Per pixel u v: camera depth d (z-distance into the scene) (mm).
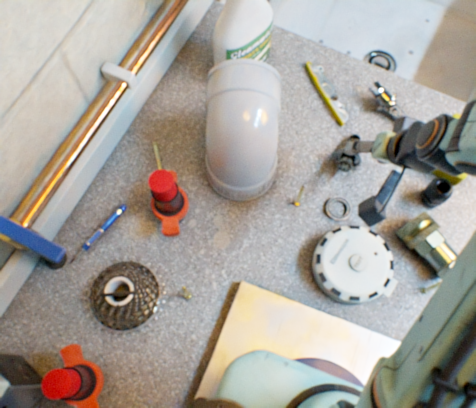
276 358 456
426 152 435
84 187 718
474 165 379
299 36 831
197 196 726
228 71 631
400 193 732
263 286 680
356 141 616
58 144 631
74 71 591
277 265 691
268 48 772
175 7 679
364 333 643
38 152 597
